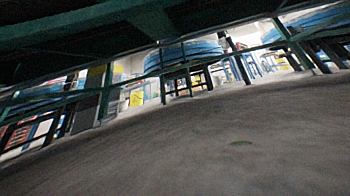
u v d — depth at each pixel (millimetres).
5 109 2361
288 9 1897
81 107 2193
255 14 2053
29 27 454
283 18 14621
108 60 2122
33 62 2507
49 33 456
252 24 15005
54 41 2062
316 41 2399
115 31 2198
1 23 1657
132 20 1530
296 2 2014
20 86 2229
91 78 2378
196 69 2530
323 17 2191
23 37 451
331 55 2269
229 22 2093
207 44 2478
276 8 1862
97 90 1900
